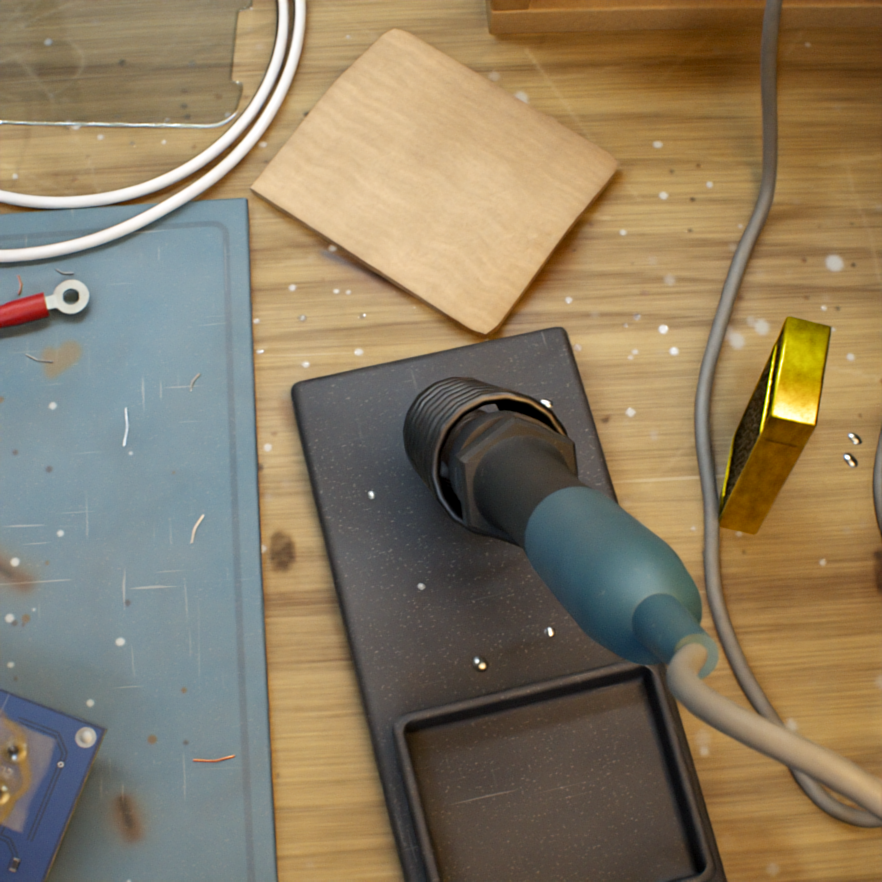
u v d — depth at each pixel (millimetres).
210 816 453
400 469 481
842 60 551
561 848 441
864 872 455
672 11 543
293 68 539
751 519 479
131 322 506
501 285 510
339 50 546
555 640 464
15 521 482
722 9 543
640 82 545
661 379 507
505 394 403
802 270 521
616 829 443
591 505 316
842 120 542
